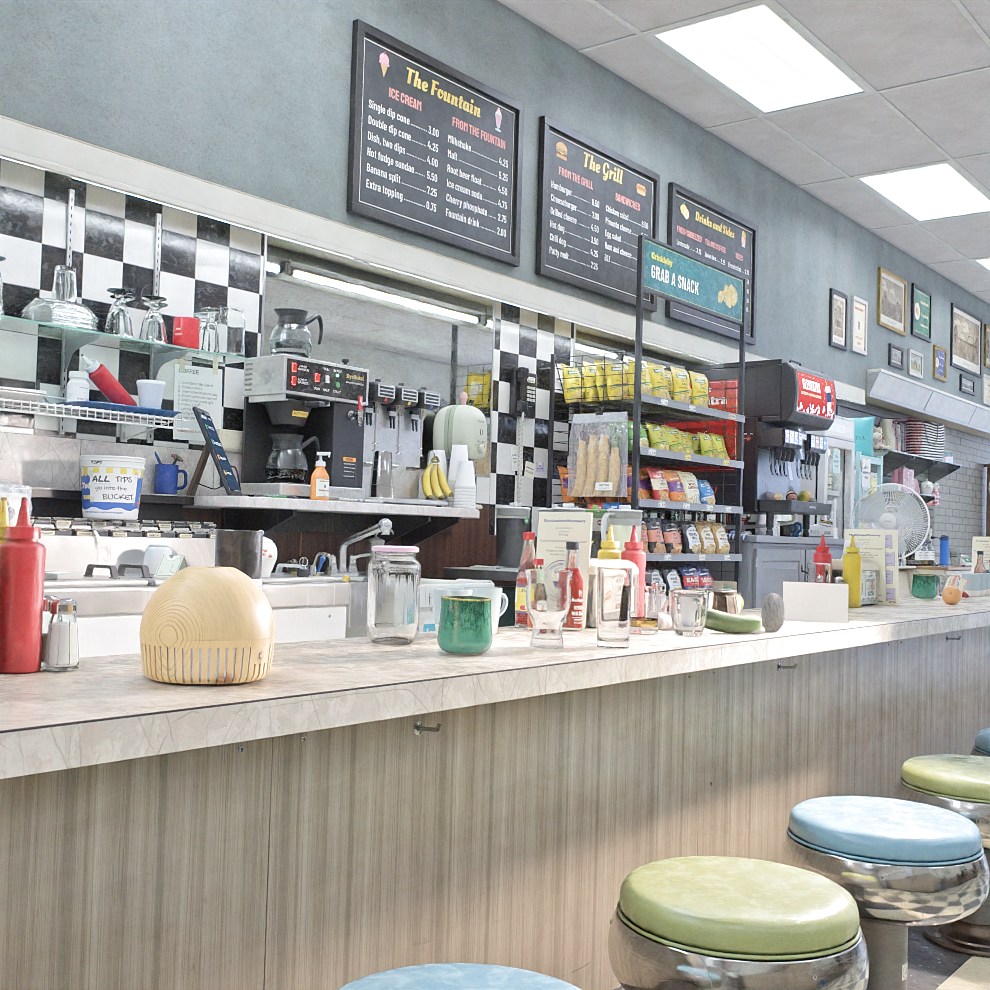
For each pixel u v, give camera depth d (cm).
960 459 1081.9
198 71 364.3
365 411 435.7
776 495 628.7
